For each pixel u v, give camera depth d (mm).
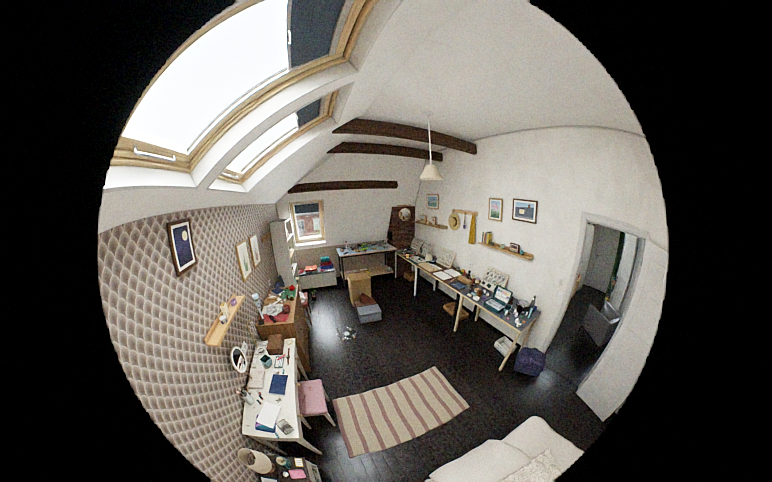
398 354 2286
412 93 1283
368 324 2982
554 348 1646
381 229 4756
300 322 2140
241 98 480
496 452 410
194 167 529
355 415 1345
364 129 1800
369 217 4390
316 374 1875
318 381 1373
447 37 473
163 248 400
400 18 296
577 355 1242
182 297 521
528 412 914
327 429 1130
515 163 1837
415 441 1013
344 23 323
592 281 2761
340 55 606
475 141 2400
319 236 4416
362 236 4691
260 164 1367
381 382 1818
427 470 651
